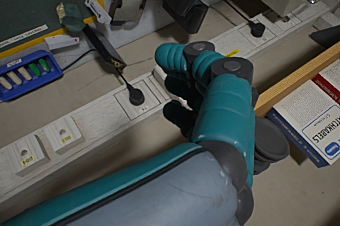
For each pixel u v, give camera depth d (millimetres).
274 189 535
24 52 522
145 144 567
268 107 478
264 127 429
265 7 824
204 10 566
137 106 552
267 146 397
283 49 737
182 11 519
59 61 601
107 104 550
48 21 499
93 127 522
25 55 529
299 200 527
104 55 517
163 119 601
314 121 491
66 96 616
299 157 574
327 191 540
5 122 573
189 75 95
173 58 95
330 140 474
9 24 456
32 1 448
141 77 591
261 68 696
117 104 552
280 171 555
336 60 565
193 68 87
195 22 586
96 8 493
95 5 501
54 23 510
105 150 555
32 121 578
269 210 514
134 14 593
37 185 477
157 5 654
